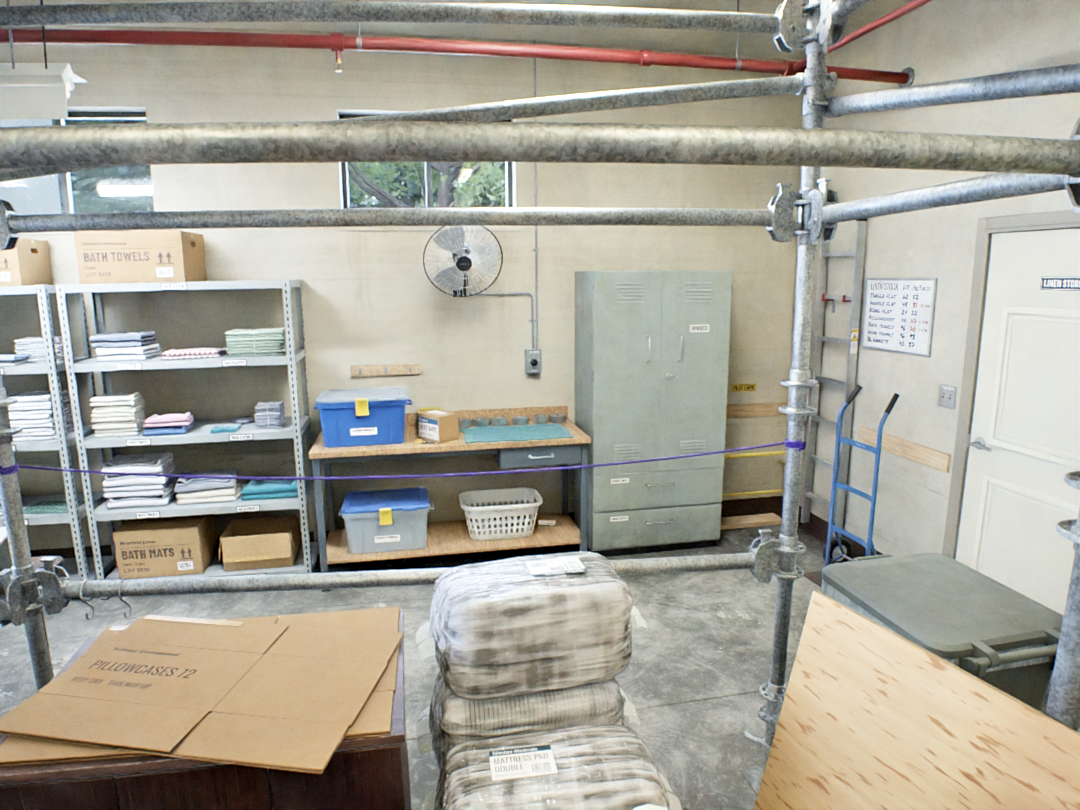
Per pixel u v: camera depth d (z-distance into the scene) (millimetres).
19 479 4063
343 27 3881
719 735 2674
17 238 1849
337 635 1764
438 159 868
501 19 1831
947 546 3493
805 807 1560
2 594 1934
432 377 4448
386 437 3947
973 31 3154
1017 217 2982
